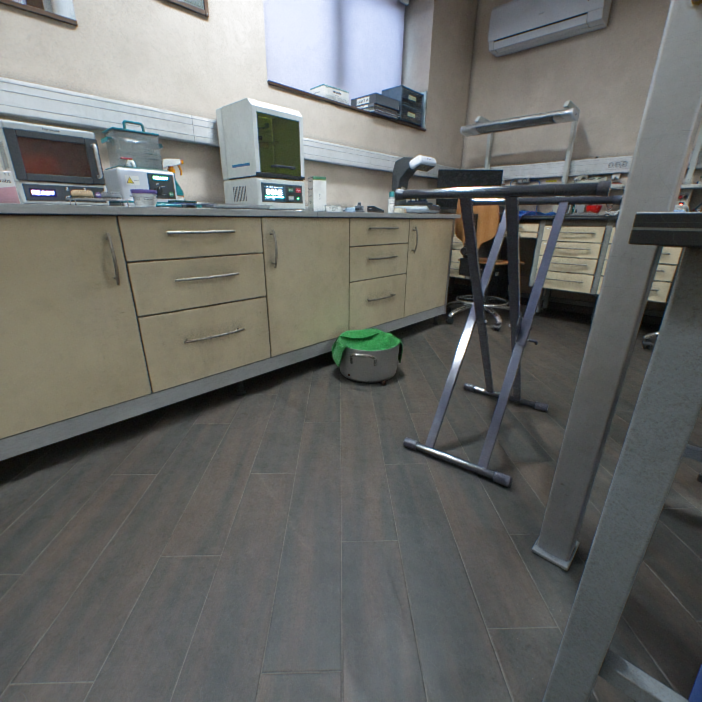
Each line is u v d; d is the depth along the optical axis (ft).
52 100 4.686
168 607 2.624
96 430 4.771
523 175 10.920
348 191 8.939
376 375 6.105
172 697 2.134
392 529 3.299
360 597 2.705
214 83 6.186
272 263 5.417
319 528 3.302
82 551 3.054
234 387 6.006
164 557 3.007
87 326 3.954
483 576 2.873
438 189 3.391
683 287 1.163
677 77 1.890
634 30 8.734
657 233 1.075
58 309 3.737
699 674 1.971
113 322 4.124
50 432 3.965
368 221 6.696
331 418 5.109
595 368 2.476
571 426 2.674
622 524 1.461
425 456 4.313
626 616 2.593
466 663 2.310
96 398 4.188
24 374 3.668
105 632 2.463
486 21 10.752
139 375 4.466
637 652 2.378
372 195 9.572
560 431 4.849
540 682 2.219
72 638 2.426
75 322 3.868
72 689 2.165
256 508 3.521
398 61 10.108
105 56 5.099
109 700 2.118
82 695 2.139
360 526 3.327
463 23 10.523
